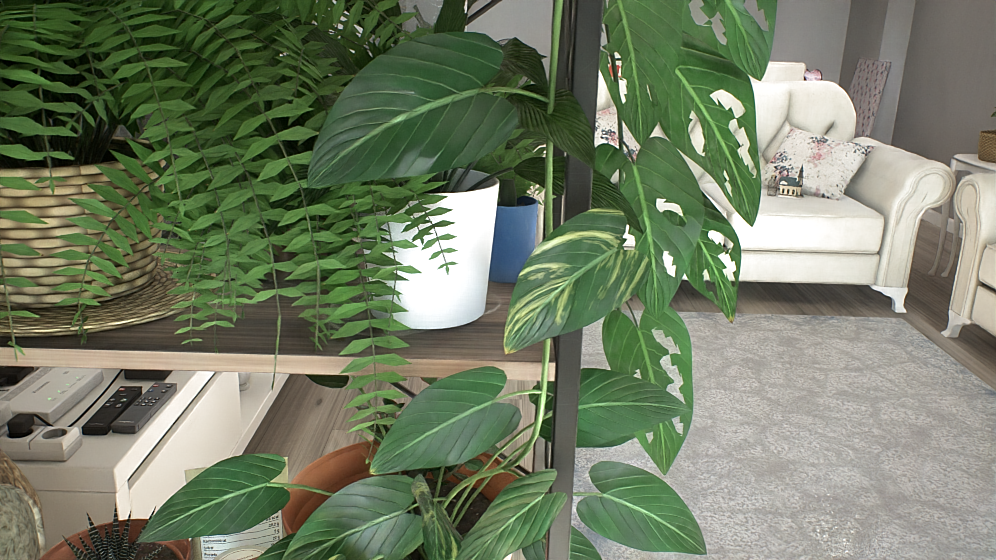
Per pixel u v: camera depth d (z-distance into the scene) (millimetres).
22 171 687
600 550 1959
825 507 2159
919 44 5551
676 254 796
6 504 1052
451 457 629
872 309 3681
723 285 928
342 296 642
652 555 1947
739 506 2152
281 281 848
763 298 3786
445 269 650
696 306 3658
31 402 1558
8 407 1464
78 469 1407
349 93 535
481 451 636
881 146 3889
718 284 922
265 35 631
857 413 2680
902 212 3517
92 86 679
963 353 3219
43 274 725
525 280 576
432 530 626
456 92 551
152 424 1557
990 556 1982
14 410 1527
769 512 2130
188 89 592
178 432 1690
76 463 1418
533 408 2674
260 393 2355
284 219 558
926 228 5155
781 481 2274
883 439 2518
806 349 3188
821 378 2934
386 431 911
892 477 2310
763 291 3883
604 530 837
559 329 580
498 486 968
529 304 576
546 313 579
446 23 630
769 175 3927
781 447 2454
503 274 862
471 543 656
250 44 580
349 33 842
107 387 1688
